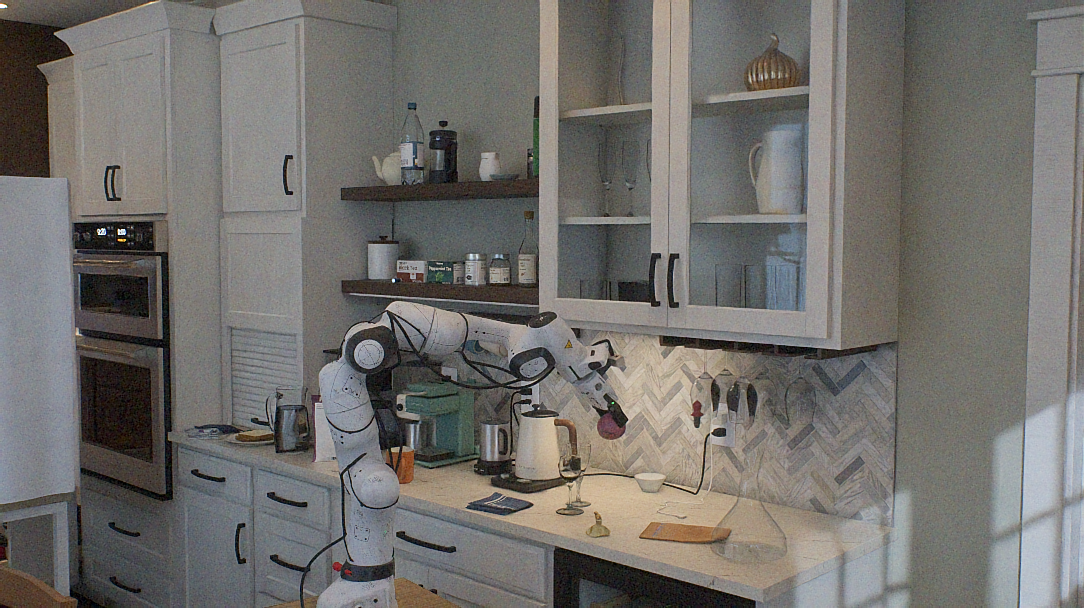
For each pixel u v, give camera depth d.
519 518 2.823
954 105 2.595
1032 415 2.484
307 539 3.468
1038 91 2.444
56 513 3.553
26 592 2.216
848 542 2.610
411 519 3.097
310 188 3.805
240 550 3.773
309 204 3.805
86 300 4.507
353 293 3.875
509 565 2.825
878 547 2.665
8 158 5.344
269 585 3.637
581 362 2.590
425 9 3.911
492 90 3.689
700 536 2.636
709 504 2.976
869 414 2.774
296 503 3.454
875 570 2.686
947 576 2.658
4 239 3.359
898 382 2.724
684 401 3.177
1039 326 2.465
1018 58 2.488
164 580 4.156
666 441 3.230
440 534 3.011
